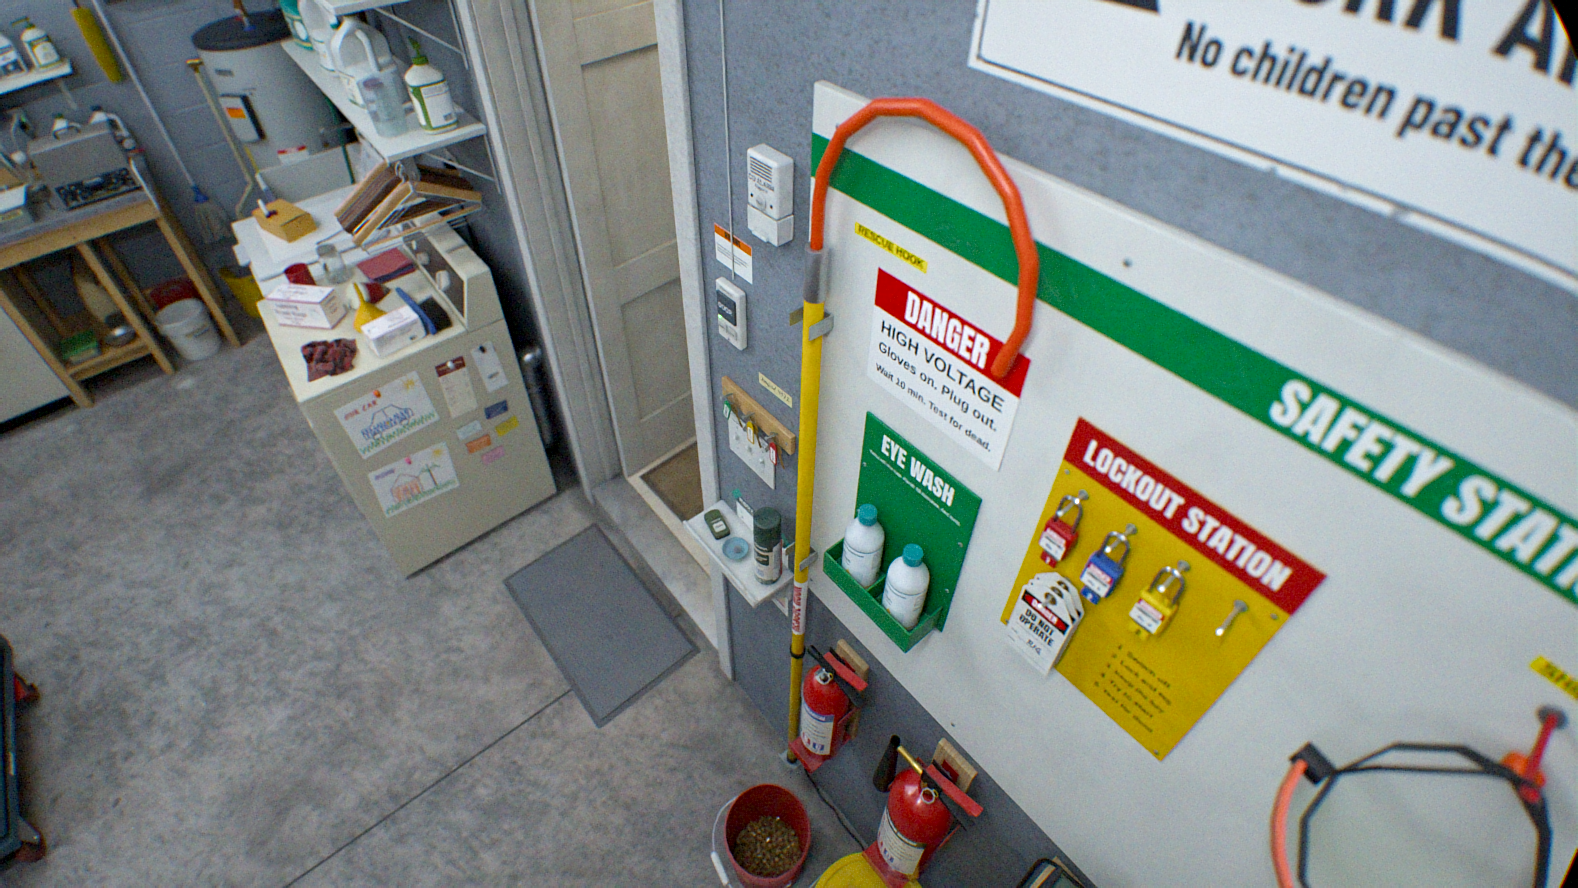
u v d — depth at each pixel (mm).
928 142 795
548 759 2298
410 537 2677
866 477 1192
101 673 2524
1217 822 884
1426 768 532
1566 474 468
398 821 2169
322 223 2870
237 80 3313
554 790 2230
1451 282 492
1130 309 686
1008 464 916
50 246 3100
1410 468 548
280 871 2073
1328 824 750
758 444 1510
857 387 1112
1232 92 550
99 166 3096
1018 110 709
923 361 960
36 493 3147
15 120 3193
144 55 3424
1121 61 607
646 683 2469
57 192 3045
